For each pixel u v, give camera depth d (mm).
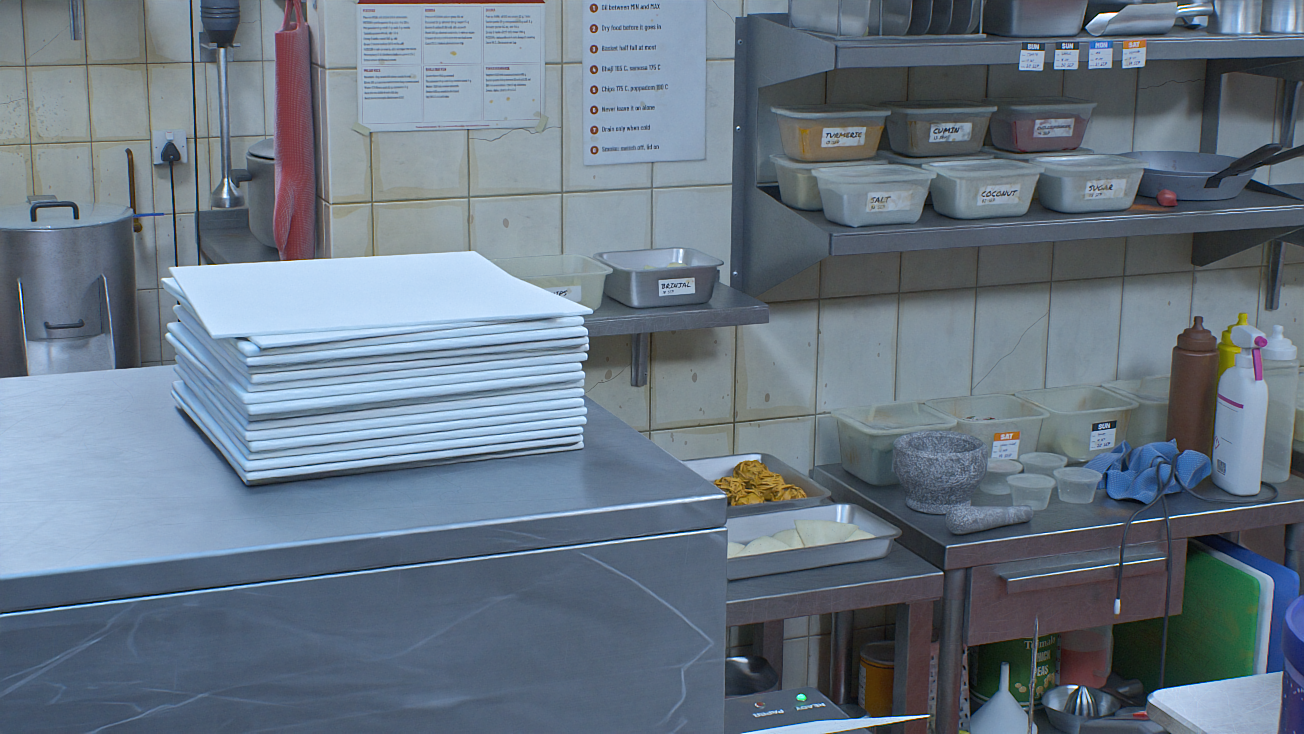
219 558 585
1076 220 3090
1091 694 3354
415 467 669
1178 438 3341
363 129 2951
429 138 2995
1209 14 3168
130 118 5204
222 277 726
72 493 636
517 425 677
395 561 606
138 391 764
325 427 649
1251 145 3580
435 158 3006
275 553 591
